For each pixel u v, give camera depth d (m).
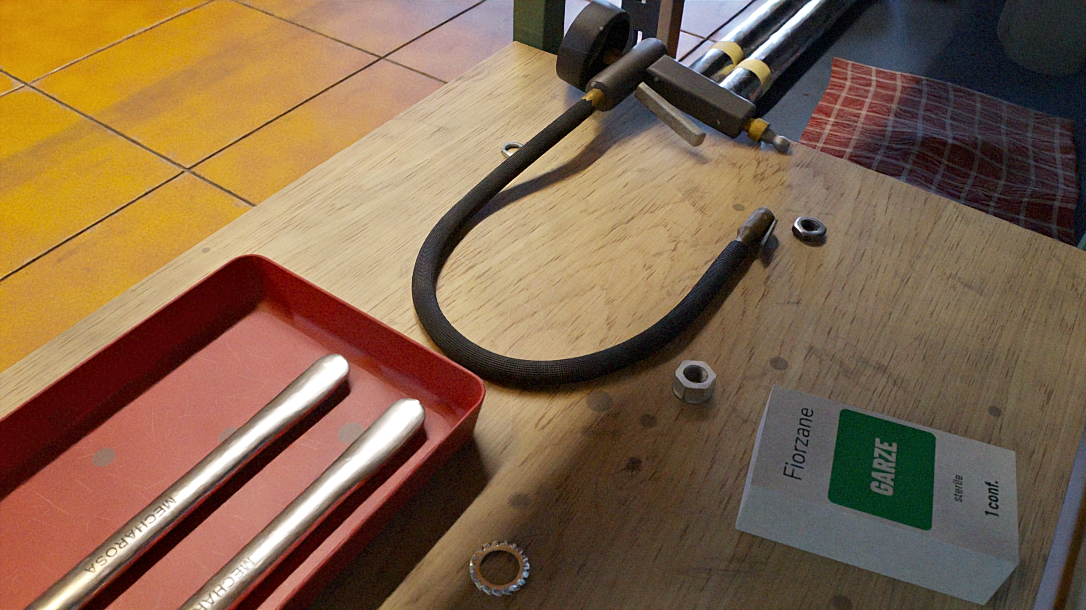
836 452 0.376
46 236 0.902
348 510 0.386
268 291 0.476
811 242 0.537
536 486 0.401
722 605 0.361
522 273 0.507
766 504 0.368
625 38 0.659
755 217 0.529
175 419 0.419
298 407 0.416
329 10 1.301
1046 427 0.435
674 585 0.367
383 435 0.406
